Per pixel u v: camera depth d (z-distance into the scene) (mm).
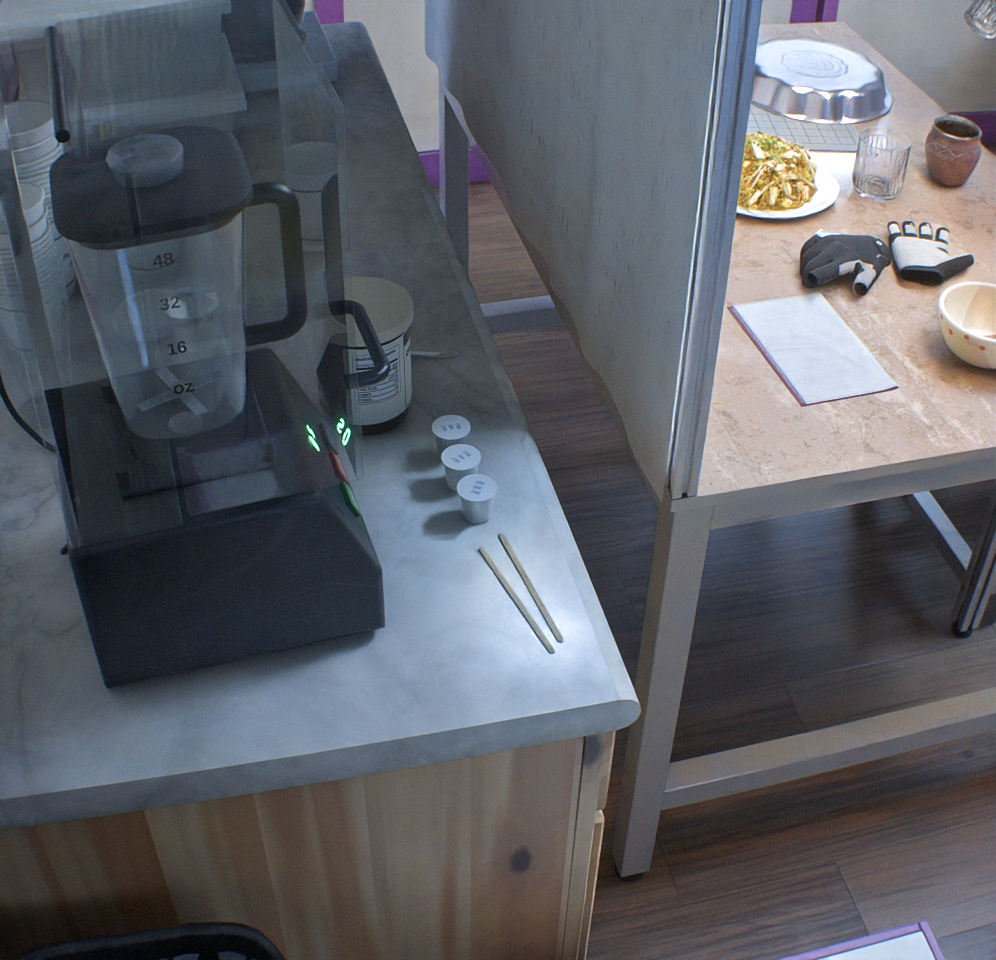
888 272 1817
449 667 1114
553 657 1123
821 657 2333
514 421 1357
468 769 1122
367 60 2016
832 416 1574
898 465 1516
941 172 1993
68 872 1096
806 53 2264
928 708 1959
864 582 2472
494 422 1354
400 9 3219
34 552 1206
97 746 1043
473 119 2067
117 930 1169
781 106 2173
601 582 2467
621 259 1477
